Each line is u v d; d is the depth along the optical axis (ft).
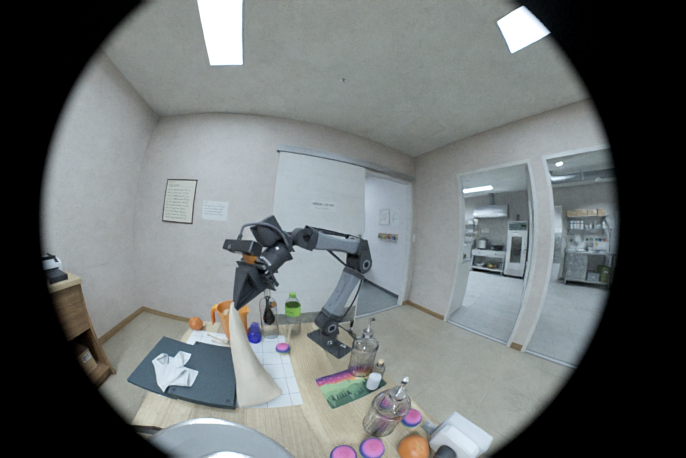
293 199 5.321
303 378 0.981
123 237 2.372
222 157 4.534
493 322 3.544
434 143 6.042
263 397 0.598
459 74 2.046
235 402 0.498
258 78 3.127
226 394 0.518
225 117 4.479
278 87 3.655
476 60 1.363
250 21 1.218
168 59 1.213
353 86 3.640
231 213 4.677
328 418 0.528
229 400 0.473
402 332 4.909
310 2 1.000
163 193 3.599
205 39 1.222
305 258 5.408
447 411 1.010
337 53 2.432
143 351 1.278
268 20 1.306
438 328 4.629
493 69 1.293
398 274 8.618
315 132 5.842
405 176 7.288
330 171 5.850
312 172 5.591
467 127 4.076
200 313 3.921
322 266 5.625
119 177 1.997
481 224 12.680
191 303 3.826
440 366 2.568
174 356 0.643
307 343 1.579
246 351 0.755
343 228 5.973
